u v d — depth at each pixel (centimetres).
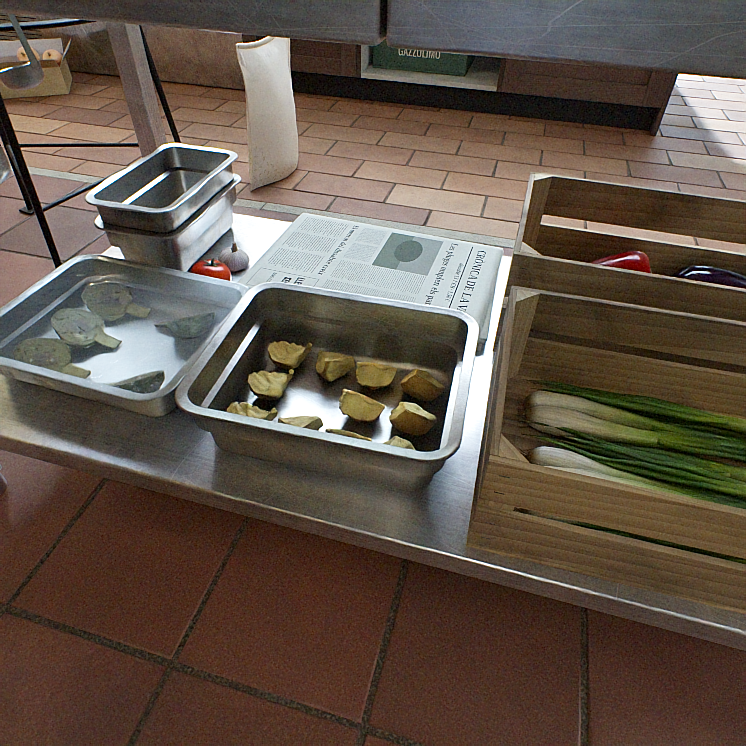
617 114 212.5
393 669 67.3
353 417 69.5
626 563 52.7
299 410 72.1
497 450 48.8
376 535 58.9
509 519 52.8
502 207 161.7
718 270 85.4
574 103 214.1
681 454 64.6
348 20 26.2
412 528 59.5
